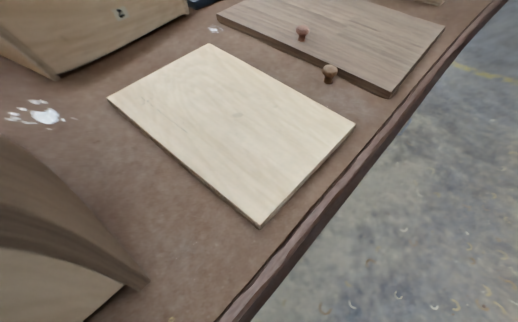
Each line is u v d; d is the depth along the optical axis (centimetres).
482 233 116.8
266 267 35.1
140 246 35.9
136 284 31.1
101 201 39.6
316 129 47.4
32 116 48.8
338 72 59.0
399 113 53.4
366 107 54.0
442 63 64.8
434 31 69.8
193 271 34.4
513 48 203.9
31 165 34.0
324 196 41.8
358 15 73.2
